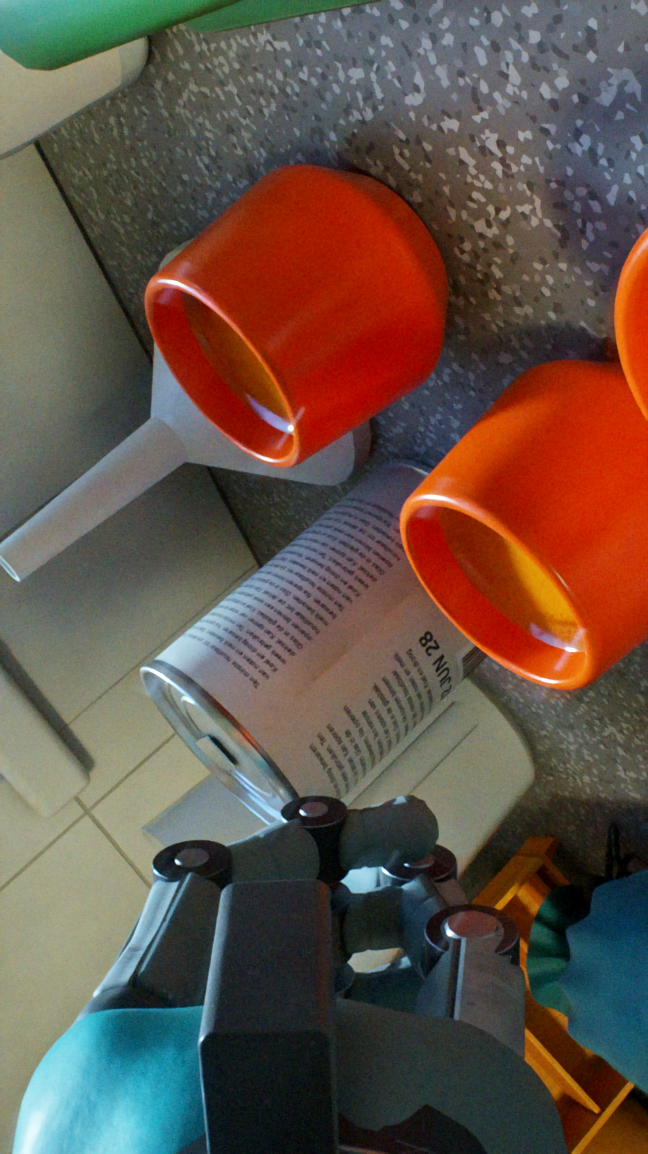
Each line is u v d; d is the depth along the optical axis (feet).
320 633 1.122
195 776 1.965
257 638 1.121
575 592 0.760
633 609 0.788
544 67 0.741
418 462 1.229
